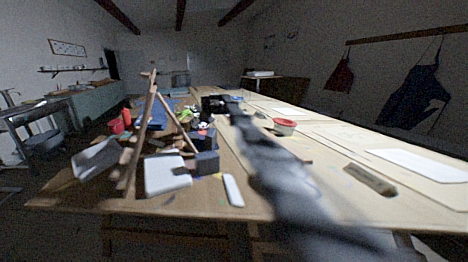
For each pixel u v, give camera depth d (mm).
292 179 127
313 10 1901
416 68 1109
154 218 728
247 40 3592
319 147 496
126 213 325
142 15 2680
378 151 441
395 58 1242
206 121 517
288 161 151
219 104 478
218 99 458
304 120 703
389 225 261
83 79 2255
